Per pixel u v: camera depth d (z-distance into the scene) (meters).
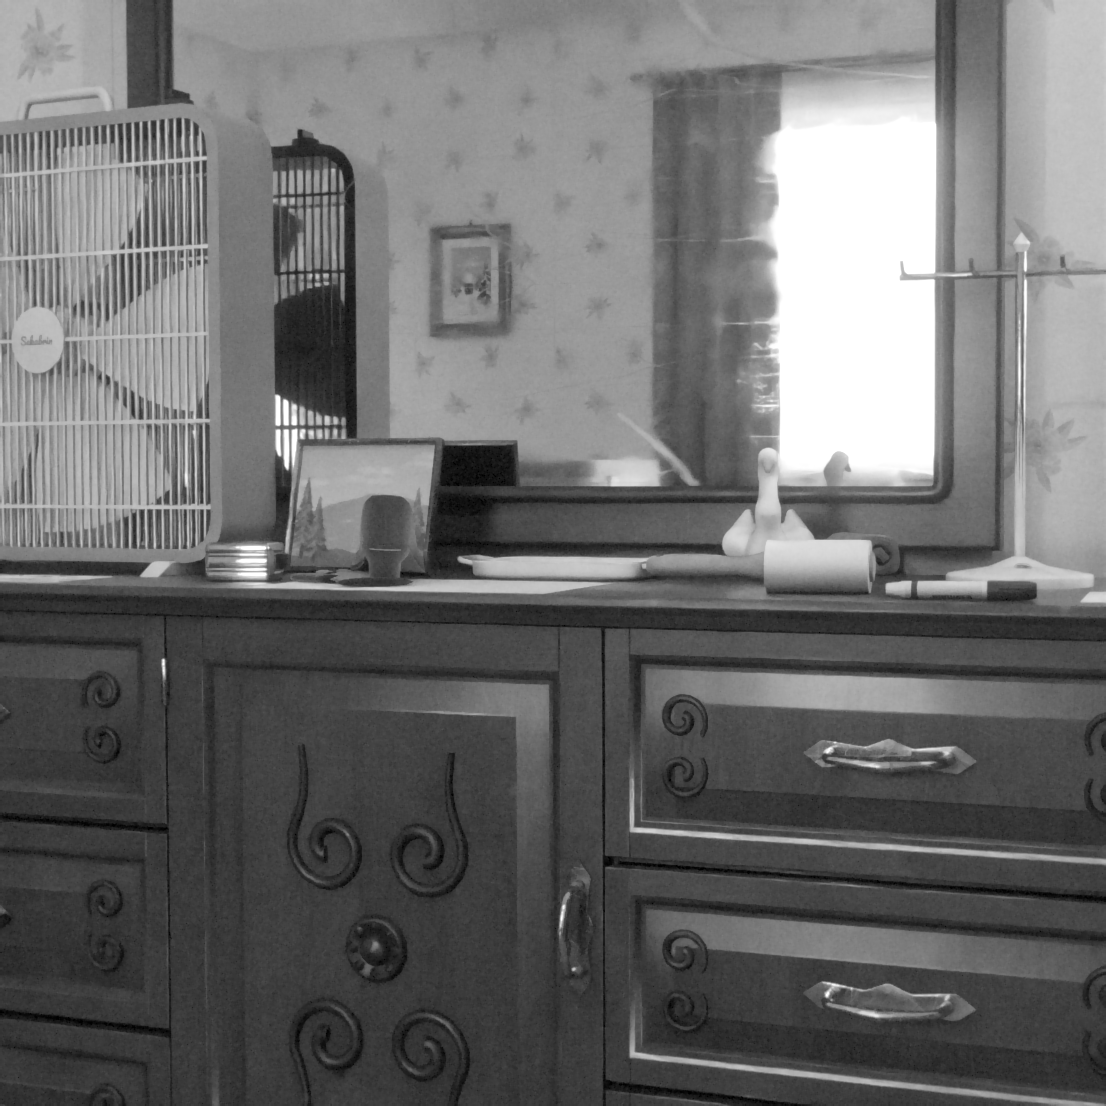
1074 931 1.789
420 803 2.027
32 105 2.736
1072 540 2.242
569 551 2.469
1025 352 2.059
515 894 1.992
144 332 2.351
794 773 1.879
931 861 1.834
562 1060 1.979
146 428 2.357
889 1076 1.862
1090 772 1.778
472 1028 2.016
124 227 2.385
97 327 2.454
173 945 2.143
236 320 2.331
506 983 2.000
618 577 2.173
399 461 2.343
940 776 1.828
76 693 2.177
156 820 2.144
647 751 1.940
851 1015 1.825
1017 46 2.241
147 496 2.361
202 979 2.131
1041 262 2.242
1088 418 2.230
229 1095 2.132
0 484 2.529
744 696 1.897
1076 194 2.224
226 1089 2.134
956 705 1.822
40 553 2.431
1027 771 1.799
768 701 1.888
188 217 2.444
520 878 1.990
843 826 1.870
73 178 2.451
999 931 1.819
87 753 2.172
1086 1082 1.796
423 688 2.026
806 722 1.873
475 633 1.995
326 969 2.076
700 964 1.922
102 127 2.369
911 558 2.310
